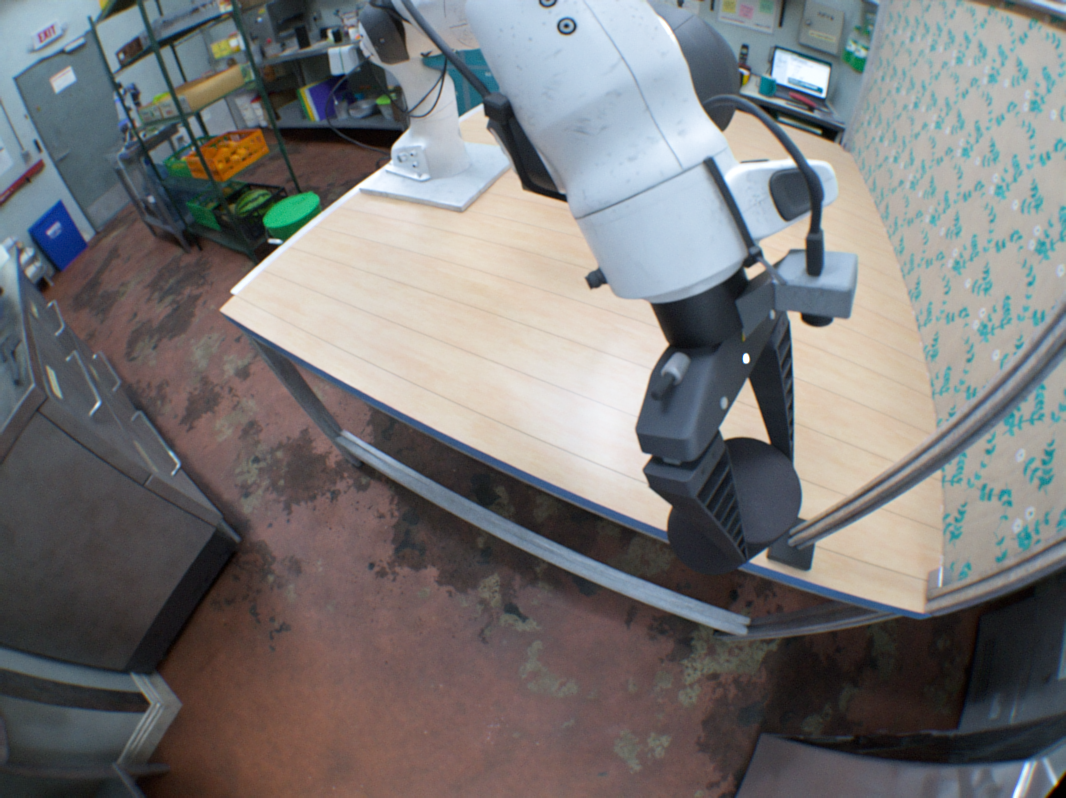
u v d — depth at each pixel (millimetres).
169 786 524
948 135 435
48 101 1945
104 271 2435
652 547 1057
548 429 505
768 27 1468
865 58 976
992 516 231
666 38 135
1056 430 156
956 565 262
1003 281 295
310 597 1020
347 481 1263
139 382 1614
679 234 156
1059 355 80
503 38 146
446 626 966
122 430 815
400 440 1350
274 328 662
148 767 501
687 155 144
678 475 180
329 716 791
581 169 167
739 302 177
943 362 436
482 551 1099
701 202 149
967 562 244
